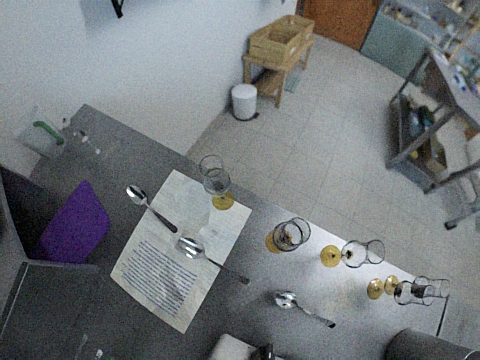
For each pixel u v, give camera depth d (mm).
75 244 277
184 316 246
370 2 1481
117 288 255
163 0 476
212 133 1489
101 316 229
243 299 261
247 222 311
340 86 1812
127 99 650
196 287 266
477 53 966
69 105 418
